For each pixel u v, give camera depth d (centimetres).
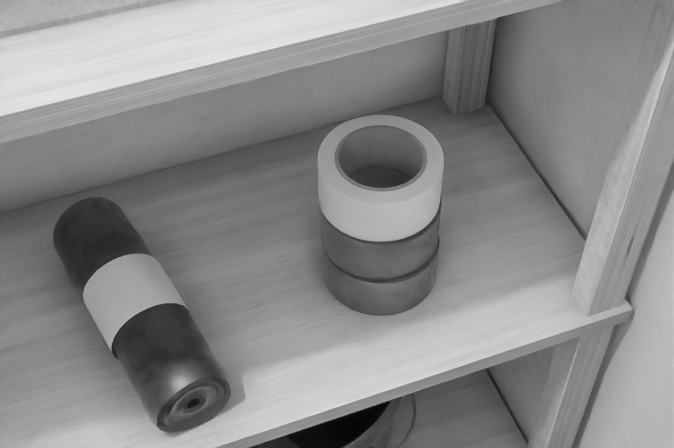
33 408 87.4
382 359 90.3
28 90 53.8
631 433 102.2
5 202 101.0
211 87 56.2
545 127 101.0
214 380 82.8
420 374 89.2
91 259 89.5
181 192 103.1
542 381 120.3
